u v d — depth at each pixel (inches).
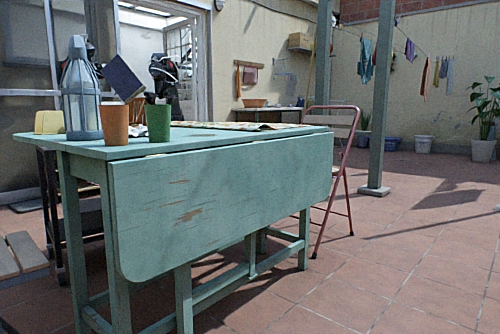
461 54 210.88
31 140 42.16
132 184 30.41
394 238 82.04
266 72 211.48
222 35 178.76
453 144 220.74
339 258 71.47
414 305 54.69
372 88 250.54
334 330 48.69
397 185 135.68
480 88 206.87
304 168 53.90
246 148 42.14
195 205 36.67
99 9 126.14
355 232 85.97
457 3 213.90
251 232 45.11
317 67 130.49
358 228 88.73
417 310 53.34
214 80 178.31
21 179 113.30
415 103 232.45
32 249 35.32
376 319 51.18
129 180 30.13
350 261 70.06
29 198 115.45
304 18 237.00
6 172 109.80
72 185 40.66
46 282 62.15
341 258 71.47
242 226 43.46
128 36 301.30
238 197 42.12
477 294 57.82
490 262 69.42
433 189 129.10
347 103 265.15
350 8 259.52
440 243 79.01
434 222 93.06
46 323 50.46
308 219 64.88
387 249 75.83
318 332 48.27
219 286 45.16
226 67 183.95
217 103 182.07
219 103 183.22
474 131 212.06
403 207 106.71
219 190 39.30
